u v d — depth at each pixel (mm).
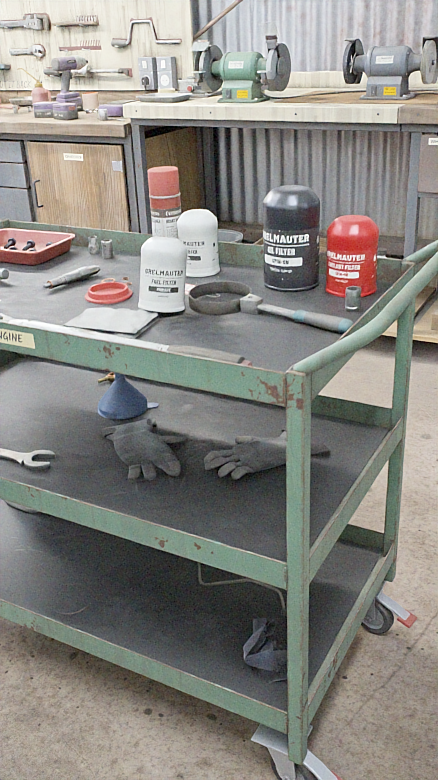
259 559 1185
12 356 2028
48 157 3563
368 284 1405
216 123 3114
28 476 1504
